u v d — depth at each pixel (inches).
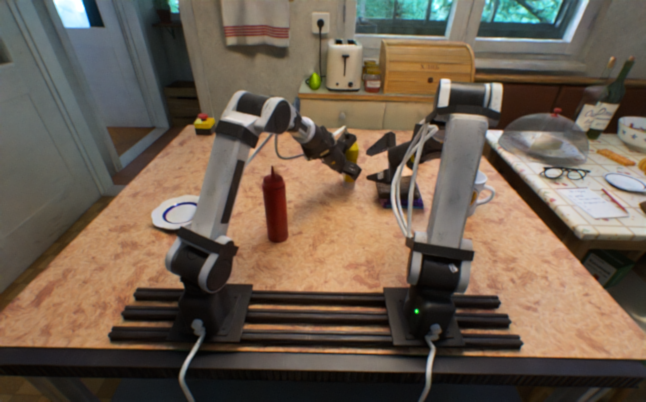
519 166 42.26
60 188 70.94
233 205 20.04
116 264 27.95
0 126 57.40
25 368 21.27
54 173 69.27
